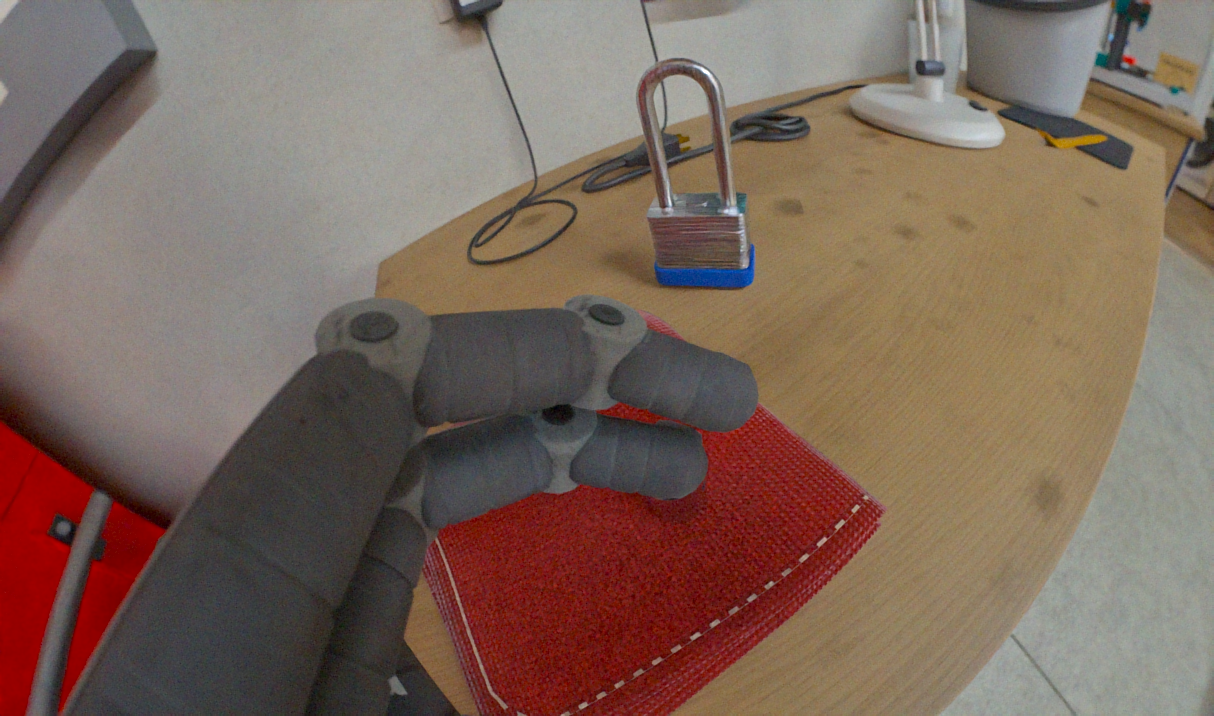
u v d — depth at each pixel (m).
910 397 0.141
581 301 0.068
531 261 0.275
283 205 0.280
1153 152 0.229
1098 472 0.088
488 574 0.128
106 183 0.146
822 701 0.083
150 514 0.325
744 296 0.202
